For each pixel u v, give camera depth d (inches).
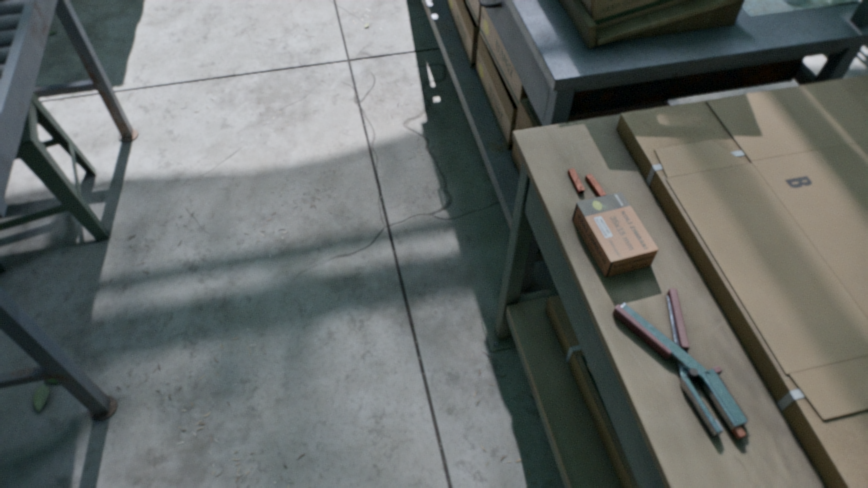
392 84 98.36
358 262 77.61
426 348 70.53
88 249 78.41
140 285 75.25
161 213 82.05
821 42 52.38
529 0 55.45
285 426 64.94
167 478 61.65
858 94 49.30
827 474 32.41
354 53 103.05
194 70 99.98
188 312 73.06
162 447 63.49
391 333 71.64
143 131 91.38
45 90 81.81
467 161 88.34
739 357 37.10
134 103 95.07
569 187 45.18
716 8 51.63
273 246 78.98
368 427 64.96
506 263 61.14
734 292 37.95
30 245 78.70
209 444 63.72
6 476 61.61
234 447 63.56
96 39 104.67
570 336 59.98
